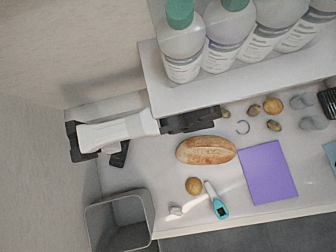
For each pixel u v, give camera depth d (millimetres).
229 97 354
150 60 387
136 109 692
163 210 810
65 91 565
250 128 795
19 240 442
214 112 417
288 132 771
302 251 1496
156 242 1556
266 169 758
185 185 791
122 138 411
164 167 831
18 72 413
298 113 773
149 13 323
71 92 582
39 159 558
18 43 327
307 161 748
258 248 1545
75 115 718
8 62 372
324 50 338
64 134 702
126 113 724
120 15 313
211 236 1610
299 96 780
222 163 753
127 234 734
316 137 753
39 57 377
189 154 750
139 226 774
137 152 858
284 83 342
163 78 379
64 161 666
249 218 756
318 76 335
